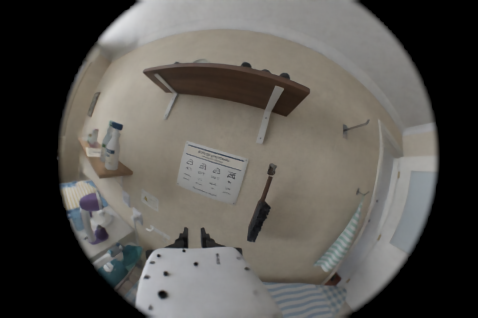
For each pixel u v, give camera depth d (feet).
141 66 1.182
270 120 1.215
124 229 0.872
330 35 0.862
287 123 1.221
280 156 1.205
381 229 1.370
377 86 1.151
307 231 1.185
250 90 0.894
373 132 1.297
